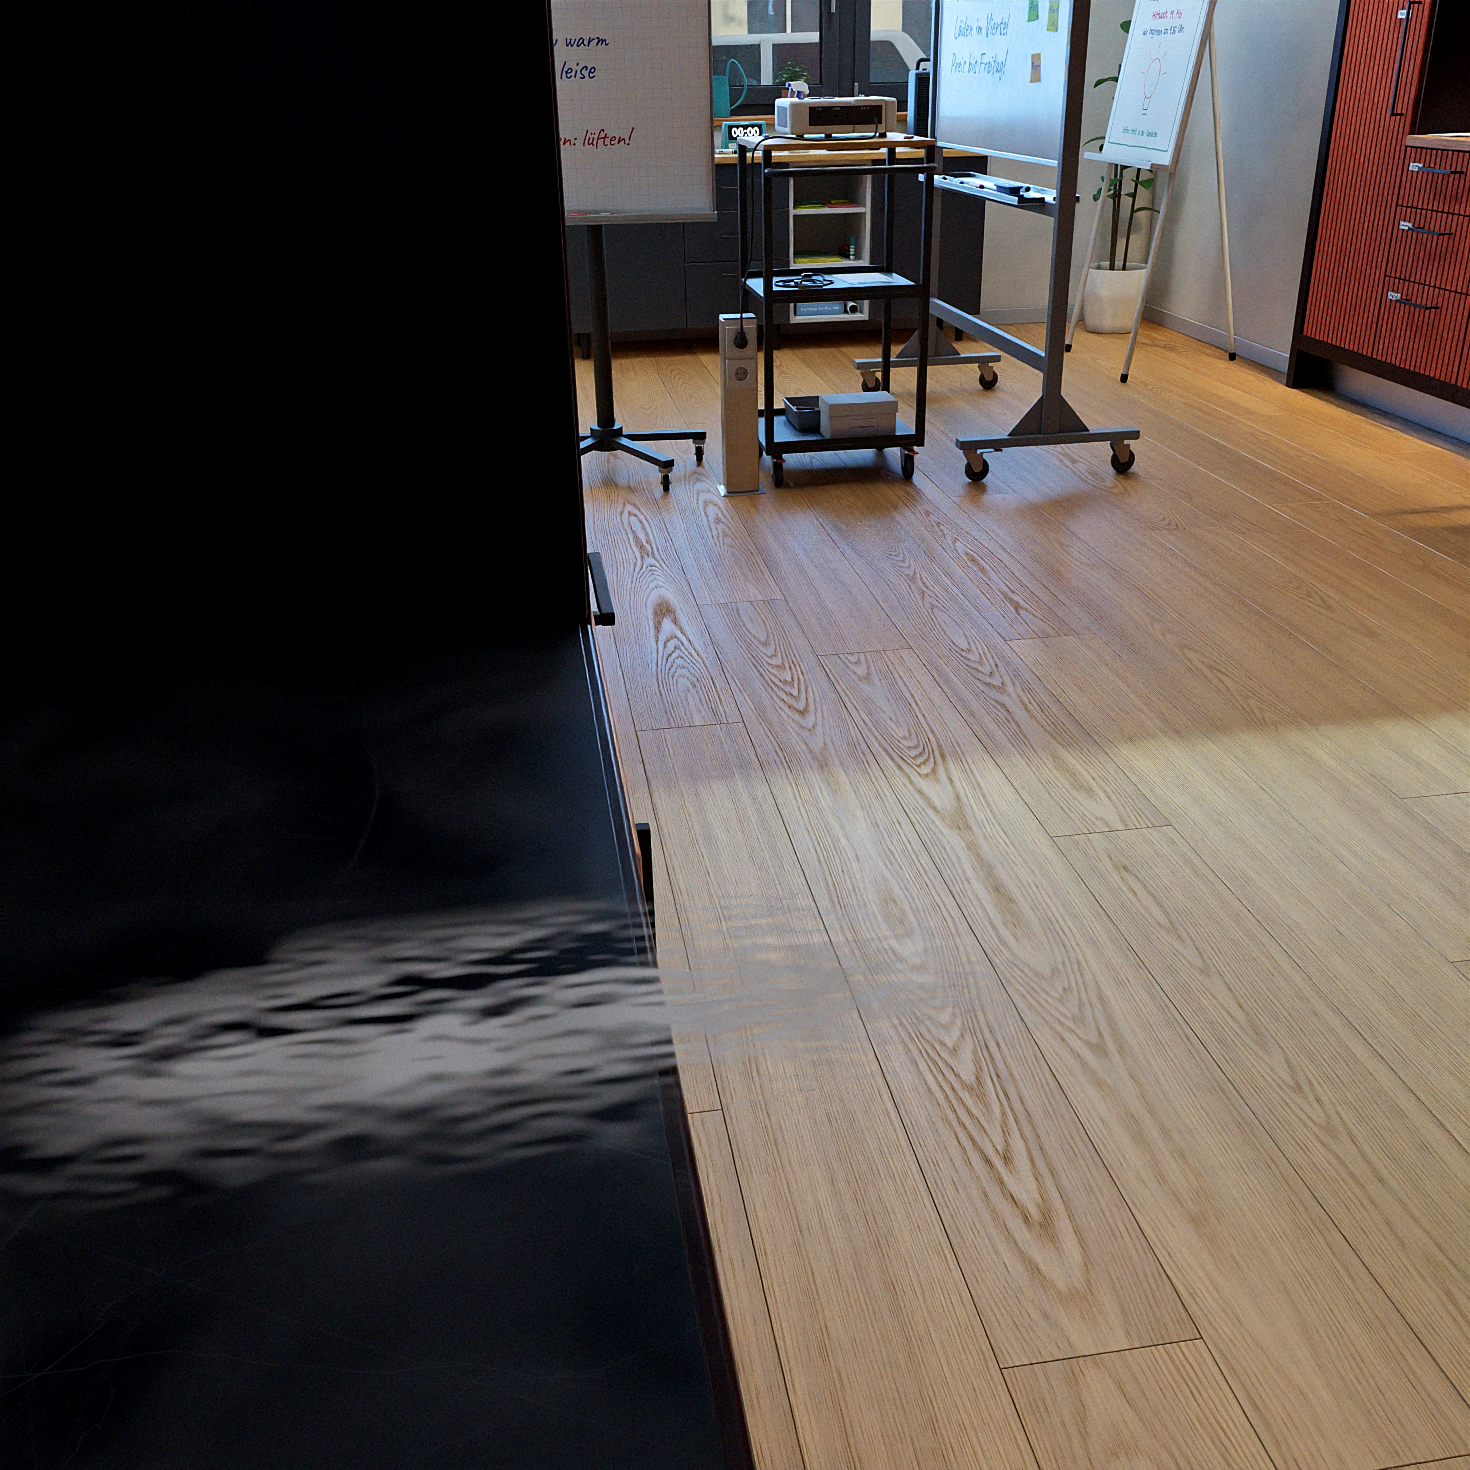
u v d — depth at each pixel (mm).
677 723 2767
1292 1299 1467
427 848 228
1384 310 4782
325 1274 148
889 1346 1423
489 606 315
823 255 6313
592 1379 136
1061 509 4018
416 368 292
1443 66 4502
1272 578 3464
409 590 311
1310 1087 1766
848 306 6252
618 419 5124
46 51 259
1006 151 4385
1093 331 6528
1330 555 3613
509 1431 131
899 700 2847
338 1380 136
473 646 307
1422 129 4574
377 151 274
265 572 304
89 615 302
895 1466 1301
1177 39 5204
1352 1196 1597
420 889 217
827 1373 1395
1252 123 5733
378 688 287
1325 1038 1852
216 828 235
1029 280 6720
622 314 6054
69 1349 140
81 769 256
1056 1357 1407
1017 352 4433
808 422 4407
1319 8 5209
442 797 244
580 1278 147
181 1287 147
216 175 271
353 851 227
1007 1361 1404
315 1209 156
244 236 277
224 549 301
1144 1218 1573
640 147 4002
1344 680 2898
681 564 3640
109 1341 141
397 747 262
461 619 316
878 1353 1415
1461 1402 1352
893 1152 1674
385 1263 149
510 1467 127
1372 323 4850
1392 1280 1487
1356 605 3286
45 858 227
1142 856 2279
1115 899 2165
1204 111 6108
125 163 268
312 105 269
